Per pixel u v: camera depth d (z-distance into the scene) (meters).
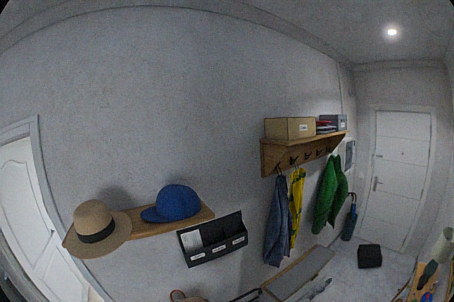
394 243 1.303
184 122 0.761
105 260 0.588
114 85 0.574
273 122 0.899
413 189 1.152
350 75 1.723
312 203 1.423
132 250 0.672
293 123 0.828
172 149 0.747
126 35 0.551
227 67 0.835
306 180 1.307
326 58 1.354
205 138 0.823
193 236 0.833
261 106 0.975
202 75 0.773
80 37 0.424
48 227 0.892
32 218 0.651
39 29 0.236
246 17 0.833
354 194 1.856
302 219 1.373
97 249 0.346
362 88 1.708
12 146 0.557
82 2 0.328
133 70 0.606
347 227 1.947
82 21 0.400
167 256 0.774
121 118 0.613
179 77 0.719
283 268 1.380
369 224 1.772
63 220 0.473
